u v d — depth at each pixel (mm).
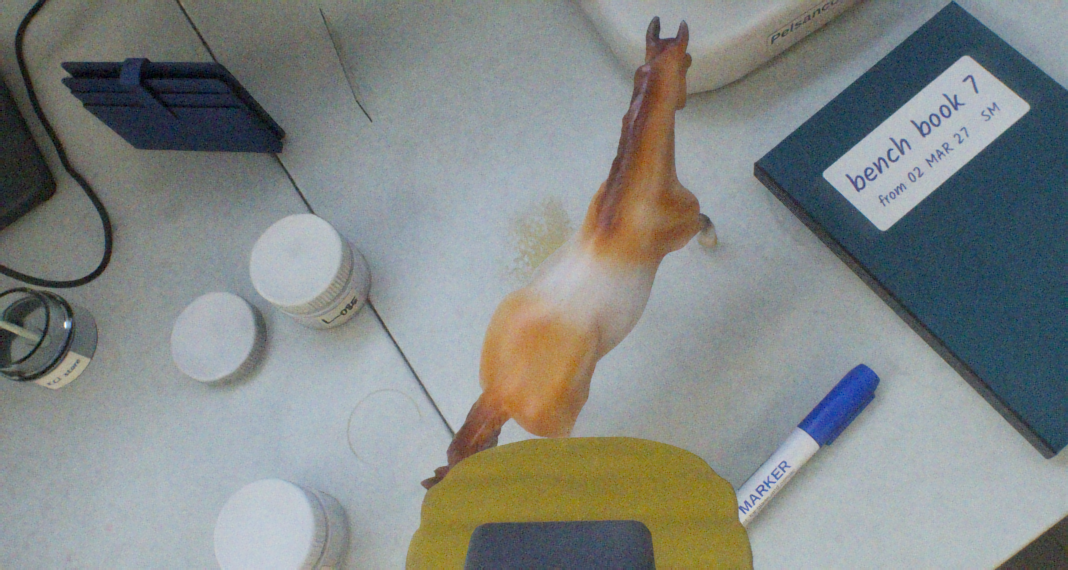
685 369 509
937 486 467
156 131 591
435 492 275
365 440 530
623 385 513
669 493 268
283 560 469
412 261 560
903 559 460
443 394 530
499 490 273
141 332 579
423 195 573
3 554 548
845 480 476
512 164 569
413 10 619
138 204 610
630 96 569
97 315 588
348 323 555
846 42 554
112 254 601
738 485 485
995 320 474
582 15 594
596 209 410
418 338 544
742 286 518
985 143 505
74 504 550
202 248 590
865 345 496
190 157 614
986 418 473
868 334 497
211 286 580
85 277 561
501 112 582
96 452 558
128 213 609
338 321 547
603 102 571
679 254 531
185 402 558
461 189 570
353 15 627
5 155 620
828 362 497
